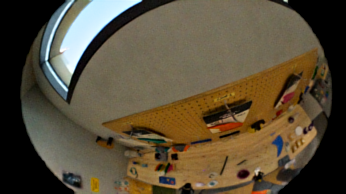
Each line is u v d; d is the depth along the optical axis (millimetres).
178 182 555
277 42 113
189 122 368
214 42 161
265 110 363
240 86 226
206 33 146
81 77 203
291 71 156
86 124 576
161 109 296
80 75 197
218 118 291
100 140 835
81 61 156
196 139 602
